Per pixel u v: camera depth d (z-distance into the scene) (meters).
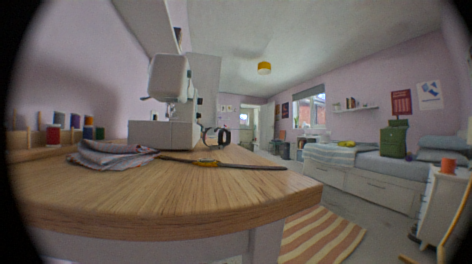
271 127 4.361
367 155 1.082
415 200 0.523
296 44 1.702
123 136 0.432
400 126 0.900
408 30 0.741
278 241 0.119
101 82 0.272
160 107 0.898
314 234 0.669
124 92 0.414
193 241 0.094
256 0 0.990
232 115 4.730
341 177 1.305
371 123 1.581
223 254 0.106
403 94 1.079
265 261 0.113
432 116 0.742
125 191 0.073
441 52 0.527
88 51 0.190
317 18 1.115
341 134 2.151
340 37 1.330
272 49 1.916
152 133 0.238
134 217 0.052
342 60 1.873
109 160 0.106
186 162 0.180
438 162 0.458
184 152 0.264
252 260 0.107
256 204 0.085
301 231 0.718
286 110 4.004
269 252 0.115
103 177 0.083
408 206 0.562
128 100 0.454
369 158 1.022
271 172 0.160
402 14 0.611
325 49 1.685
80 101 0.200
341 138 2.147
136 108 0.535
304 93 3.180
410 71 0.941
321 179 1.606
